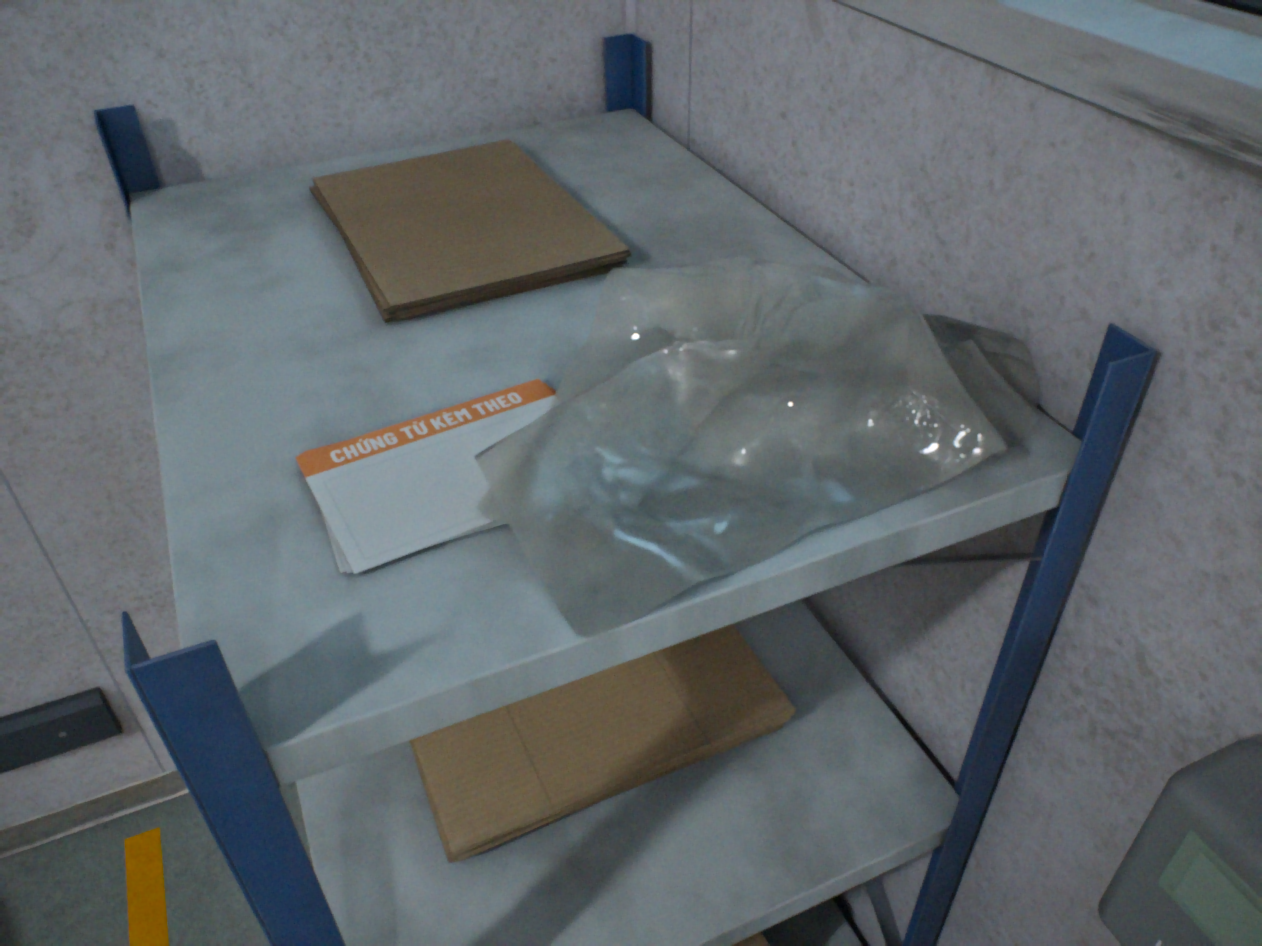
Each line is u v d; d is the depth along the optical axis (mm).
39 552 1162
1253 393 521
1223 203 507
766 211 899
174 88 942
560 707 909
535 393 664
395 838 852
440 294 746
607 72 1089
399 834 855
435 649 497
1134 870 560
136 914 1336
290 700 473
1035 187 621
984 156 654
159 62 925
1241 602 563
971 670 831
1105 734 699
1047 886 815
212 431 646
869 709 950
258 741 441
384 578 537
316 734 459
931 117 691
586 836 850
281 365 708
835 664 994
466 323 750
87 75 907
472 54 1040
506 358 710
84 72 905
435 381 688
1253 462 532
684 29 988
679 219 889
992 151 646
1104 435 585
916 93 699
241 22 934
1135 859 558
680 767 899
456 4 1004
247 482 604
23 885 1372
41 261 982
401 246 810
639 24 1080
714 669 940
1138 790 684
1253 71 487
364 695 475
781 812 865
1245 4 536
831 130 805
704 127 1006
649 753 868
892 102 725
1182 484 579
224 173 1005
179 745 422
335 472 601
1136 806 690
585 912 798
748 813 865
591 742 878
